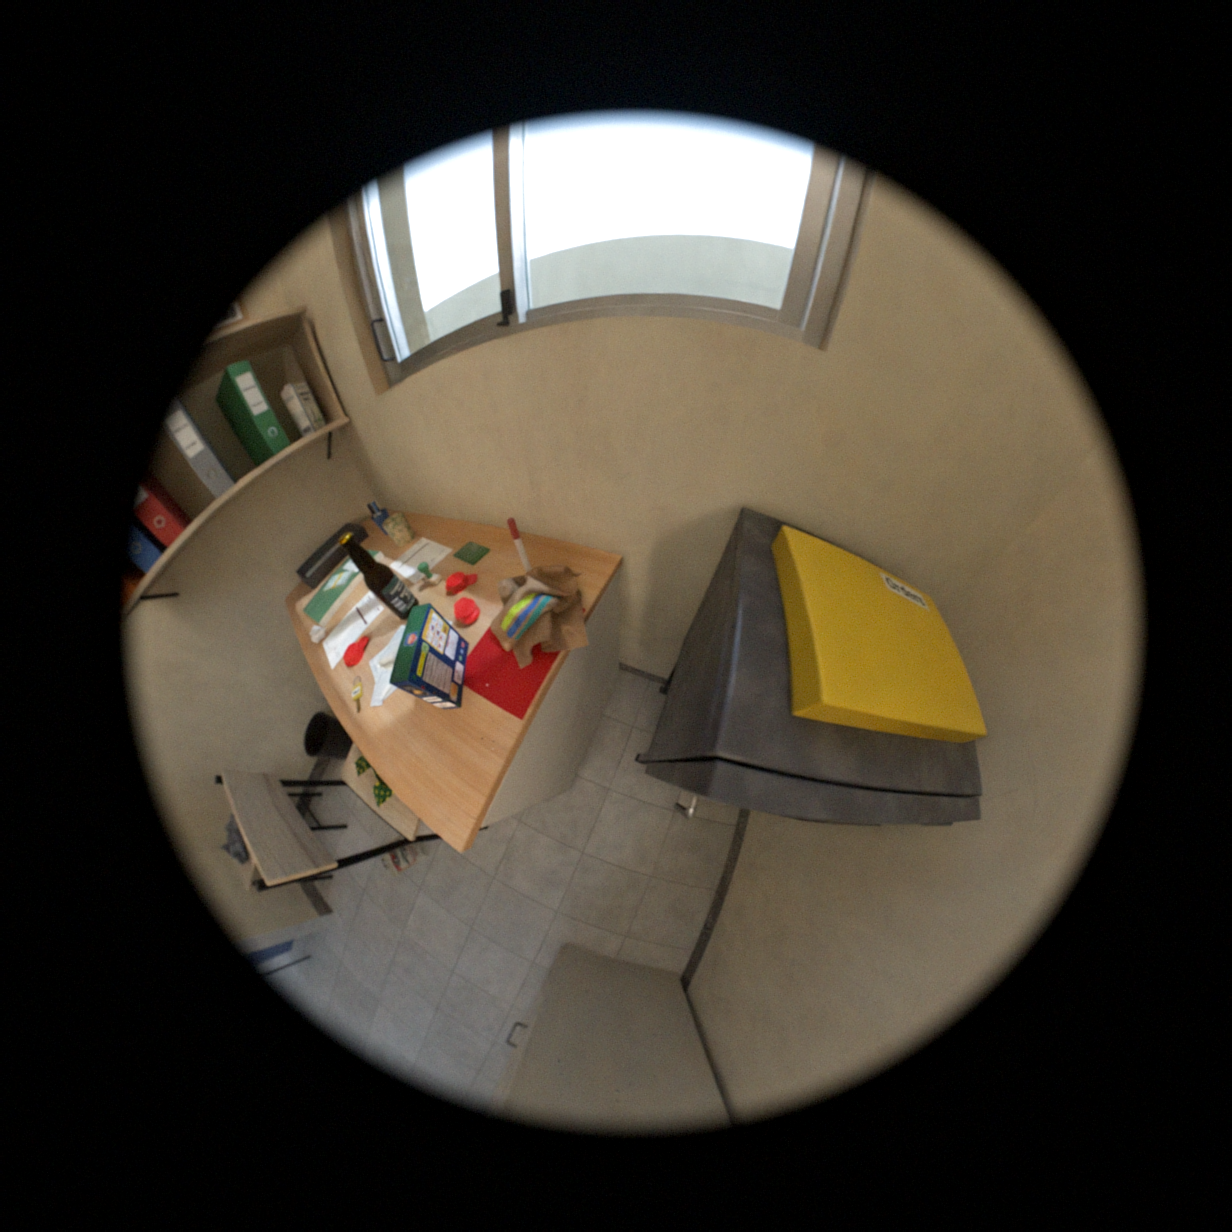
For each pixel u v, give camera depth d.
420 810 0.218
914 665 0.143
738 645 0.191
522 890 0.558
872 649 0.151
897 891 0.129
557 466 0.411
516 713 0.328
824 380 0.161
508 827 0.706
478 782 0.261
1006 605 0.129
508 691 0.346
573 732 0.631
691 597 0.588
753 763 0.138
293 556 0.414
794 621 0.191
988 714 0.133
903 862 0.156
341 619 0.387
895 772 0.120
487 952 0.351
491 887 0.540
